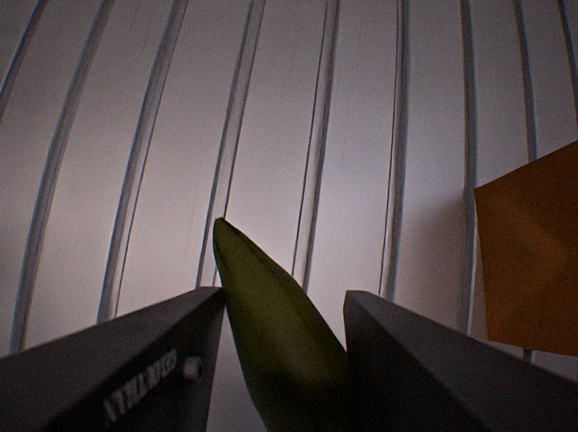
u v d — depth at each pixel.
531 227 0.201
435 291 0.235
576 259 0.171
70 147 0.227
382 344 0.073
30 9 0.241
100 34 0.255
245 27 0.255
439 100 0.260
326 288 0.228
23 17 0.239
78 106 0.232
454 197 0.248
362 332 0.093
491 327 0.230
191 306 0.088
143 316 0.075
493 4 0.285
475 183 0.253
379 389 0.073
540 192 0.190
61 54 0.237
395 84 0.259
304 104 0.248
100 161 0.227
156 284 0.218
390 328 0.071
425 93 0.260
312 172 0.253
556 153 0.173
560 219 0.179
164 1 0.252
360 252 0.234
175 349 0.070
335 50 0.259
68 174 0.223
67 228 0.218
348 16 0.265
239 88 0.258
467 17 0.285
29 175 0.220
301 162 0.241
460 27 0.275
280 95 0.247
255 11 0.271
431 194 0.246
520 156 0.260
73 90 0.238
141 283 0.217
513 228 0.212
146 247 0.221
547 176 0.182
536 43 0.283
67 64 0.236
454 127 0.257
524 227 0.205
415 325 0.074
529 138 0.274
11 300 0.206
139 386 0.052
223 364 0.214
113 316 0.223
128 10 0.248
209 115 0.240
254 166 0.237
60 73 0.234
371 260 0.234
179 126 0.236
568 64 0.284
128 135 0.232
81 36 0.241
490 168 0.255
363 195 0.241
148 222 0.224
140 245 0.221
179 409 0.072
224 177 0.246
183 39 0.248
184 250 0.223
